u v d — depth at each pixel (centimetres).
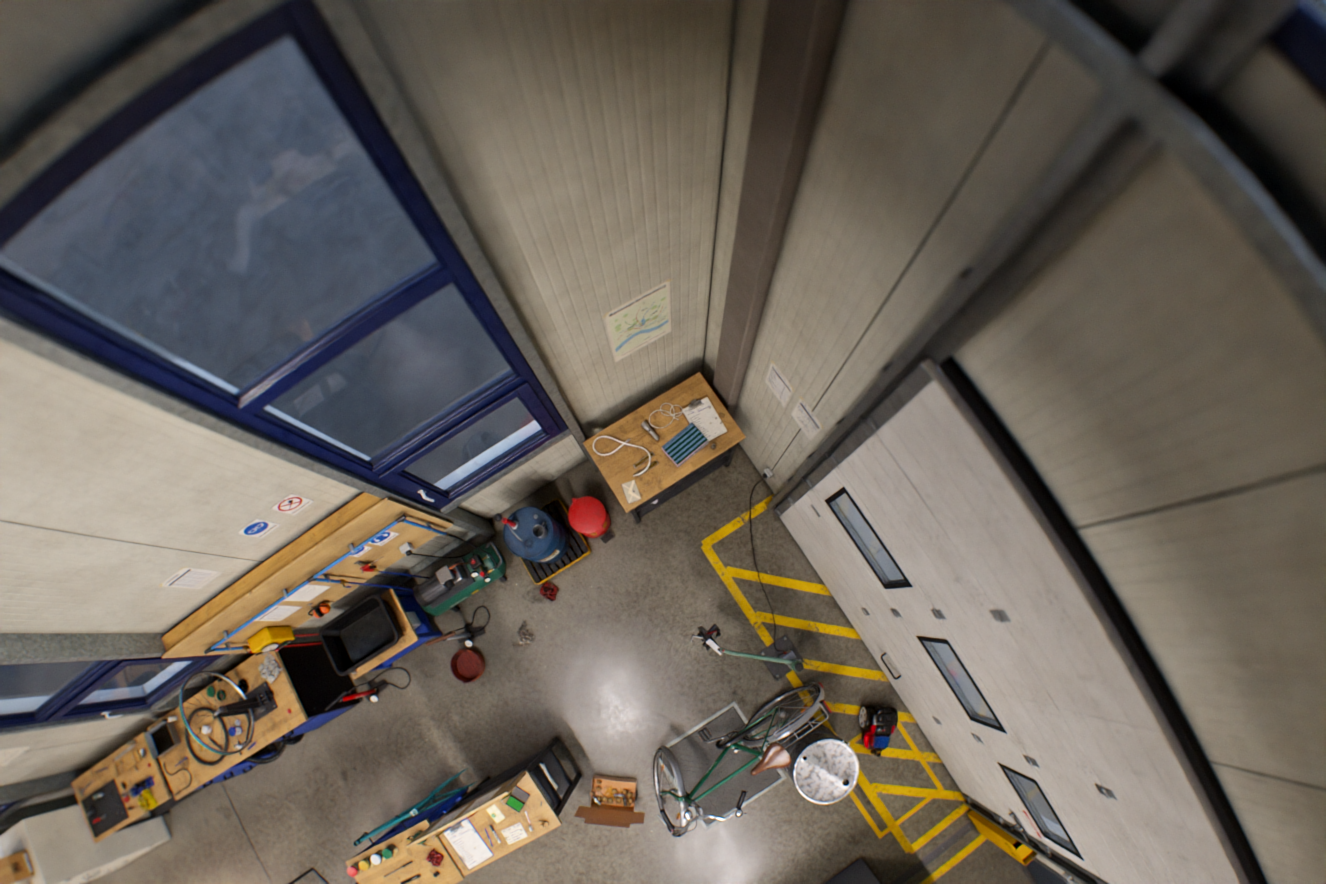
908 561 267.3
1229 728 119.3
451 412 258.3
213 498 203.1
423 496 300.3
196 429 166.3
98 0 58.7
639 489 378.6
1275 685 99.4
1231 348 81.3
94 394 124.0
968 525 197.2
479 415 269.5
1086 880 244.0
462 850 302.0
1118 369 110.2
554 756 384.4
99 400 126.9
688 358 406.6
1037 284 119.7
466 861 300.2
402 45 107.2
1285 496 82.2
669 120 183.5
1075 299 111.6
